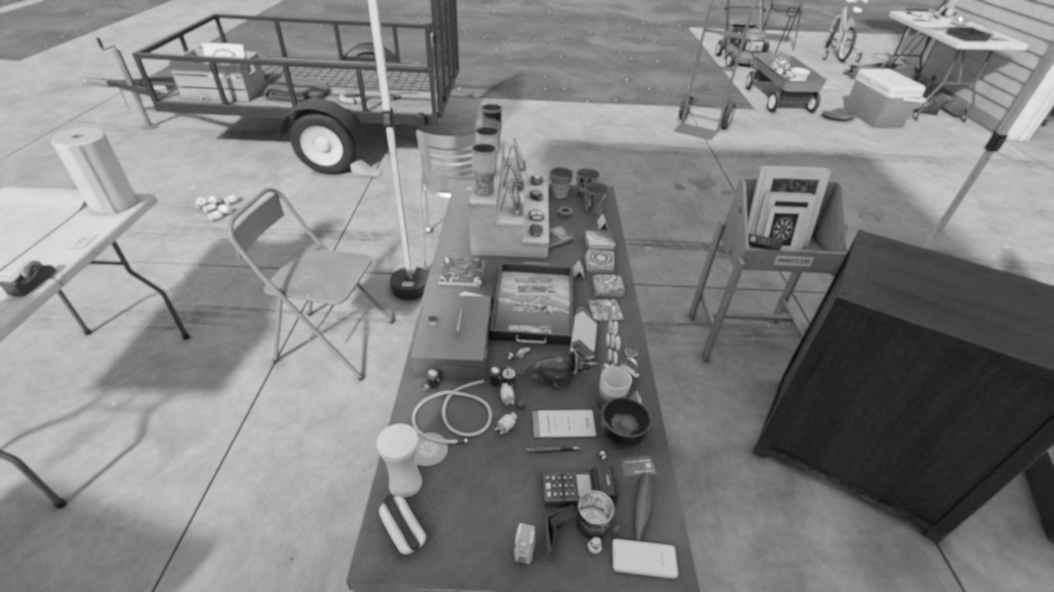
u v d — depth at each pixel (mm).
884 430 1896
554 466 1374
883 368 1776
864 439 1960
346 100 4046
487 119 2157
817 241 2533
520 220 1984
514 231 2004
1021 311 1696
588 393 1564
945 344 1629
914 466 1907
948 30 4972
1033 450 1648
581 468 1372
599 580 1164
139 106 4514
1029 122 4904
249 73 4033
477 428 1456
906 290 1760
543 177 2424
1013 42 4828
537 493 1315
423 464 1362
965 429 1735
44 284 1862
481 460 1381
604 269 2002
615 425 1468
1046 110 4810
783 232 2430
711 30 4562
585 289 1937
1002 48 4797
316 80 4193
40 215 2179
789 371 2403
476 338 1596
